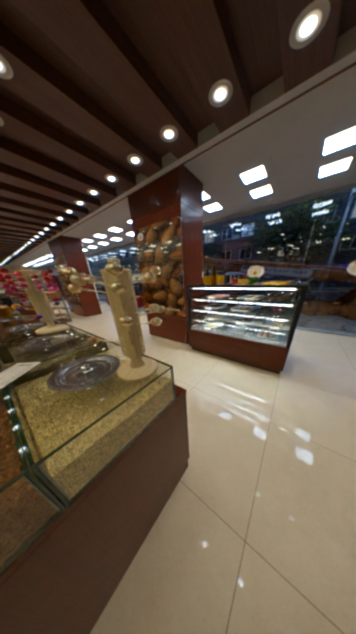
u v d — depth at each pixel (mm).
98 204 2067
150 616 440
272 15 653
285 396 1223
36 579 262
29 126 999
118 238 3846
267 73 839
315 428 961
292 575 493
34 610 271
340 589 468
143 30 681
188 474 756
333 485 699
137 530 508
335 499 656
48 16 590
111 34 649
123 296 328
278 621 428
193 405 1166
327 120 1072
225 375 1510
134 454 405
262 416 1055
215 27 629
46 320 807
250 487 702
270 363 1480
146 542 564
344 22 678
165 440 527
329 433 928
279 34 654
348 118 1063
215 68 752
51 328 828
